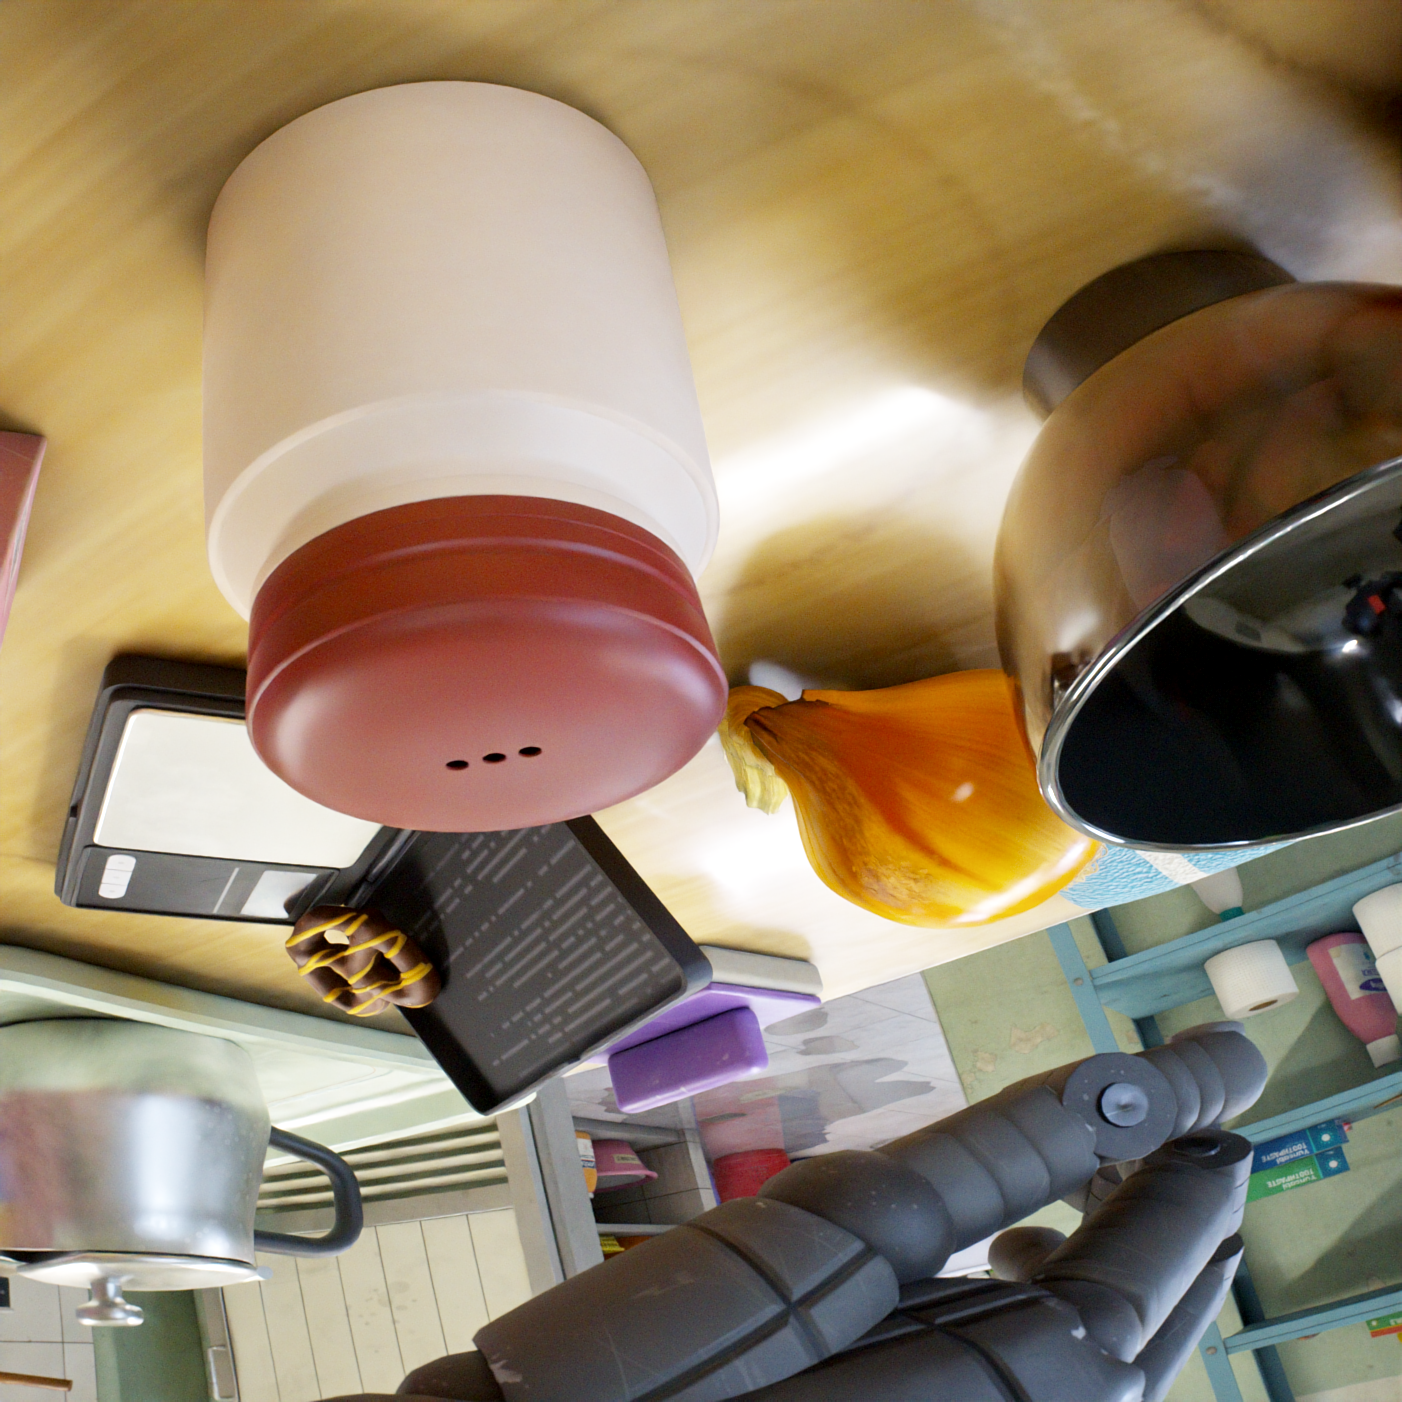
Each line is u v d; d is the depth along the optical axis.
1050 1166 0.107
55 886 0.302
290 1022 0.417
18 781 0.273
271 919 0.330
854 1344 0.086
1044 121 0.161
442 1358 0.086
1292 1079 1.638
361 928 0.312
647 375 0.114
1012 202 0.176
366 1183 2.423
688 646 0.098
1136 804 0.198
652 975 0.260
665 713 0.101
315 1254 0.437
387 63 0.138
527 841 0.279
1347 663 0.217
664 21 0.139
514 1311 0.090
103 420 0.185
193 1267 0.359
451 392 0.101
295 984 0.408
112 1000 0.349
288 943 0.327
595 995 0.277
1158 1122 0.113
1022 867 0.248
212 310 0.130
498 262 0.114
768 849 0.366
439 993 0.322
